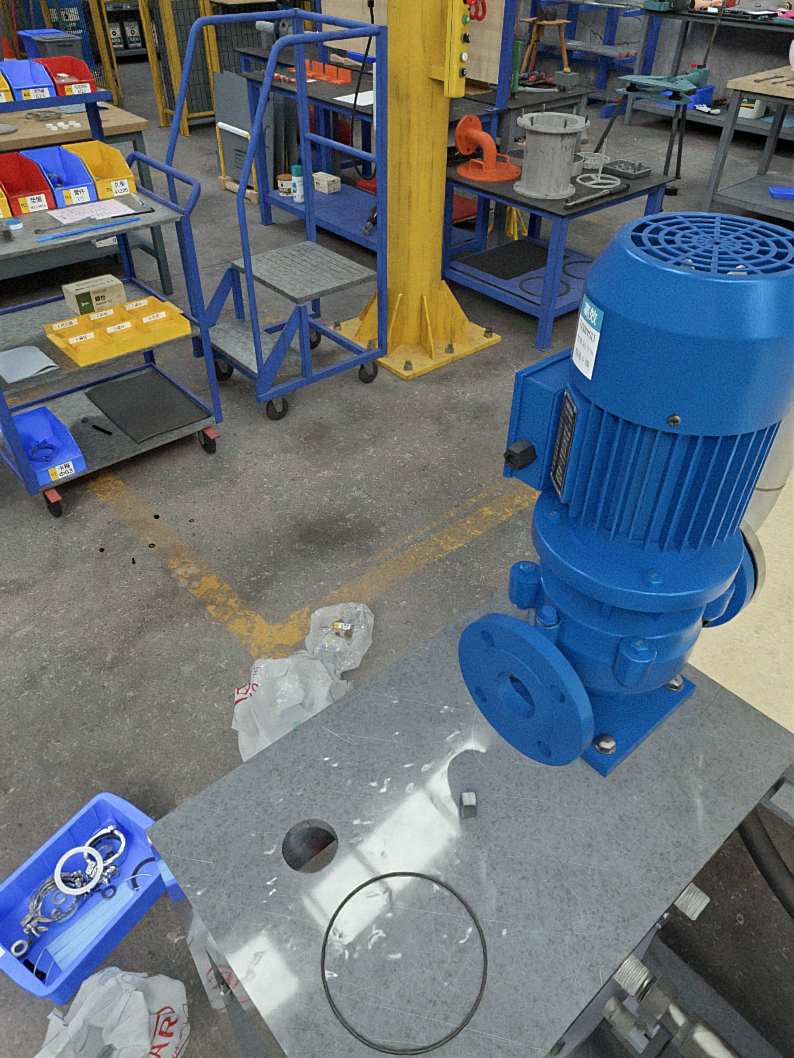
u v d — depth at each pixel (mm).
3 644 2122
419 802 793
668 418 566
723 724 875
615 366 574
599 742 820
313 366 3386
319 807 787
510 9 3485
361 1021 642
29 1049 1398
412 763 828
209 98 6486
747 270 529
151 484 2697
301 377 2987
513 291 3609
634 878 737
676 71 6995
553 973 672
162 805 1758
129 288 2796
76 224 2227
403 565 2393
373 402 3156
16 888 1551
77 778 1808
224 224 4778
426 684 911
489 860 748
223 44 6353
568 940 693
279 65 5032
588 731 703
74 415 2777
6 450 2598
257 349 2760
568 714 702
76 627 2173
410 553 2437
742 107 6354
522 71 5670
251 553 2425
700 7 6225
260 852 750
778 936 1564
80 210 2319
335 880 730
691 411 561
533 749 774
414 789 805
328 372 3040
